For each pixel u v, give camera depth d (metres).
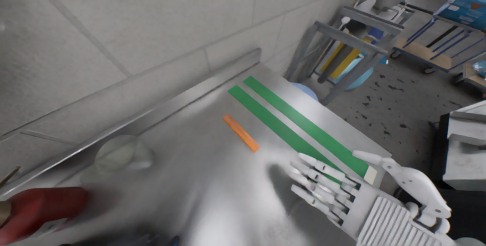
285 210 0.268
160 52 0.274
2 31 0.137
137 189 0.278
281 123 0.380
